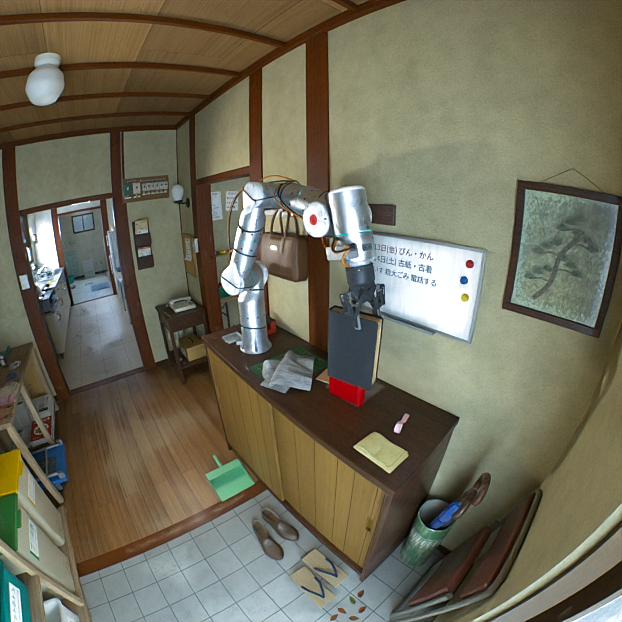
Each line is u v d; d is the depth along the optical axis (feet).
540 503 1.881
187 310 8.264
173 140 7.691
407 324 3.226
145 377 8.661
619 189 1.398
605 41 0.988
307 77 3.436
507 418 2.606
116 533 3.645
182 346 8.816
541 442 2.313
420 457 2.579
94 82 3.395
